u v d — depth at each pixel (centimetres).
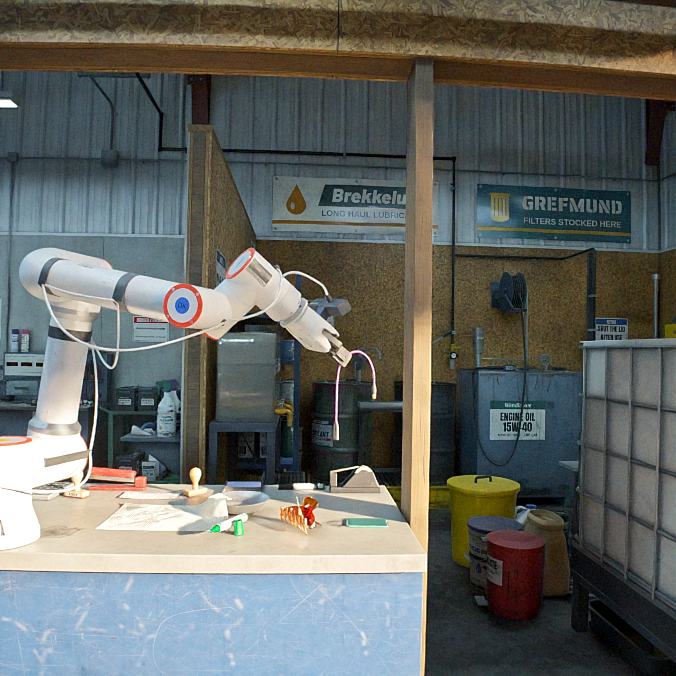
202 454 275.2
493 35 138.0
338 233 558.8
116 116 546.8
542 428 491.9
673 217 557.2
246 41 134.2
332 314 120.2
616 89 151.2
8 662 112.4
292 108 557.7
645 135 578.5
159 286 104.3
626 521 226.6
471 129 568.7
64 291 107.9
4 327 535.6
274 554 113.8
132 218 544.9
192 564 112.1
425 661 243.2
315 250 555.4
